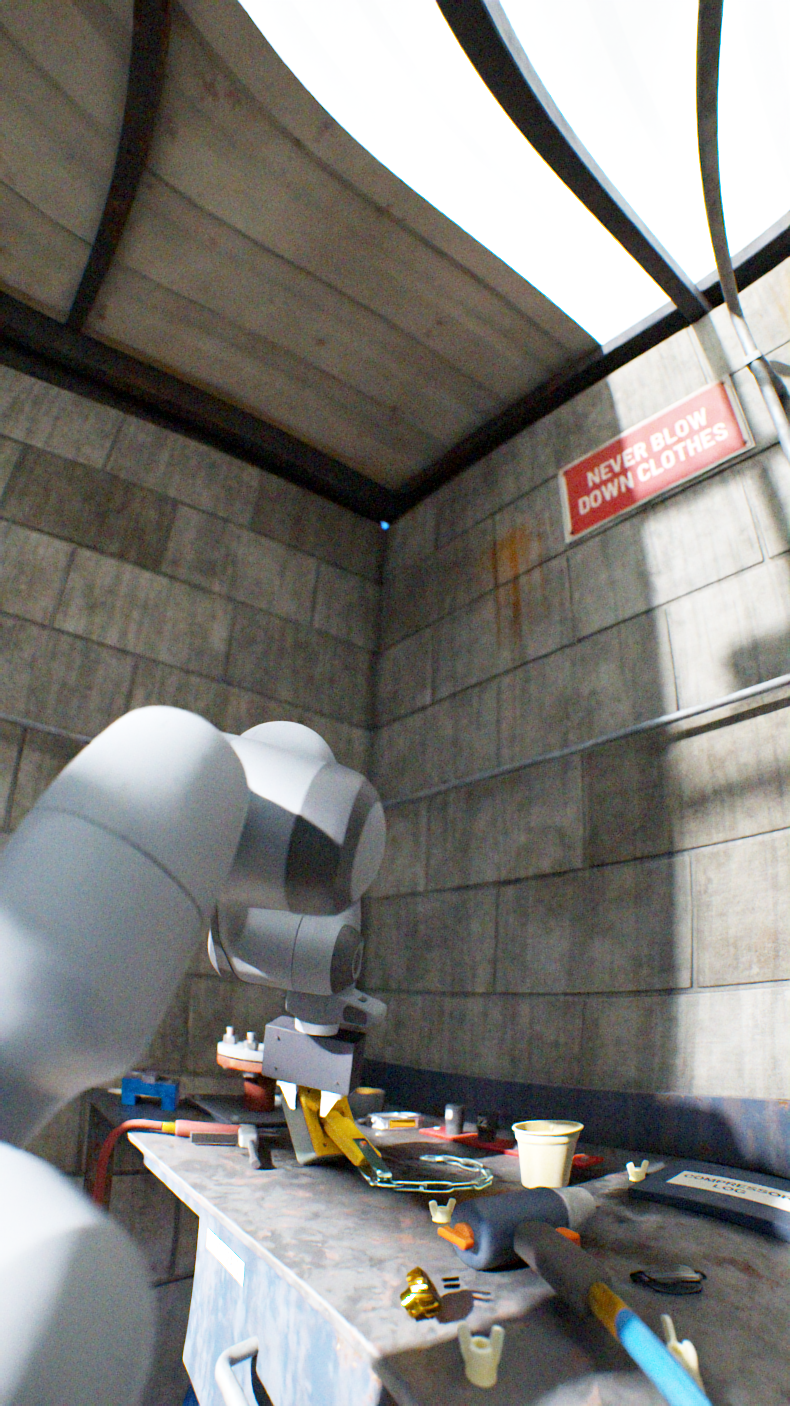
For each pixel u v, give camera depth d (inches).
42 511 57.28
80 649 57.06
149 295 60.79
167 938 11.42
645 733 47.44
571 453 60.90
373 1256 20.64
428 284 58.78
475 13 35.14
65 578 57.71
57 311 60.94
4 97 46.10
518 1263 20.30
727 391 46.80
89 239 53.60
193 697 63.18
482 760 60.25
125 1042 10.27
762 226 47.58
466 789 60.91
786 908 35.00
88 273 55.03
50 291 58.68
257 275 58.74
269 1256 20.22
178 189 49.38
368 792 17.38
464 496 73.25
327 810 16.35
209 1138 34.19
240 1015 57.15
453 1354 15.31
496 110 42.66
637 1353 14.23
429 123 44.62
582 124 43.77
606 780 48.99
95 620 58.63
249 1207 24.65
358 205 51.18
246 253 56.30
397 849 66.47
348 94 43.14
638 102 42.20
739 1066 33.96
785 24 39.86
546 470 63.21
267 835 16.19
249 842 16.20
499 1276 19.33
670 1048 38.10
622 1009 42.03
